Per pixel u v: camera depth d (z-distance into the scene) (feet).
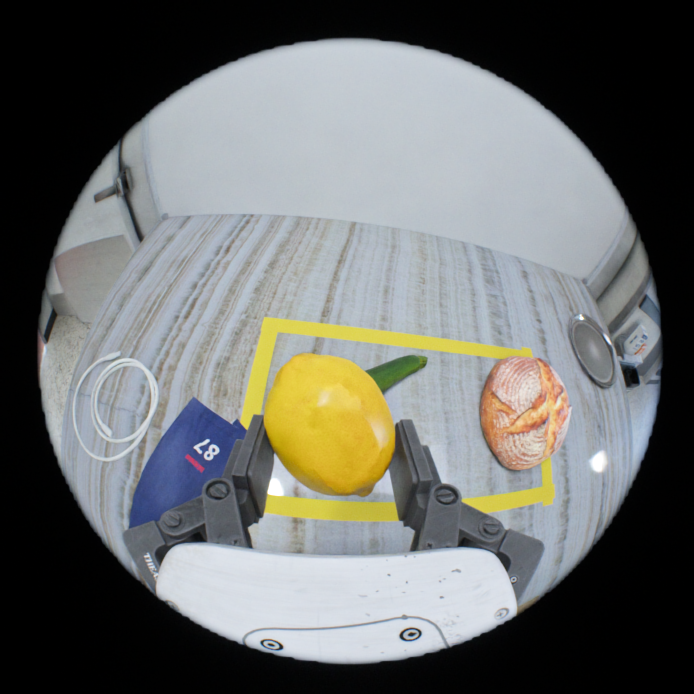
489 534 0.255
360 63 1.199
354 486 0.354
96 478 1.113
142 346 1.636
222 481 0.296
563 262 2.559
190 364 1.624
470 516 0.284
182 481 1.250
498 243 2.542
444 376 1.787
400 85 1.363
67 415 1.245
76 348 4.447
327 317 1.917
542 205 2.043
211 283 1.970
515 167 1.795
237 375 1.631
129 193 2.614
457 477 1.458
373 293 2.074
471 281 2.295
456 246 2.534
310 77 1.325
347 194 2.277
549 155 1.559
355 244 2.346
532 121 1.316
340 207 2.398
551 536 1.244
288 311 1.908
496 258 2.547
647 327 3.349
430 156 1.887
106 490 1.099
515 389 1.452
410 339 1.902
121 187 2.310
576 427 1.681
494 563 0.187
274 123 1.683
